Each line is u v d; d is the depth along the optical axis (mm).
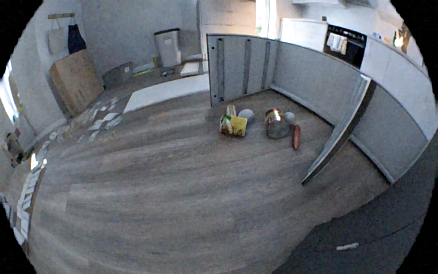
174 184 384
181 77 1148
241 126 475
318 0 638
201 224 297
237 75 652
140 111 723
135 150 490
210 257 231
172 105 738
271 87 848
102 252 183
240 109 674
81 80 833
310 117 626
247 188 368
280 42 616
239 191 363
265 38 564
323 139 497
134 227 273
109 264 161
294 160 428
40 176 287
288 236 249
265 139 510
